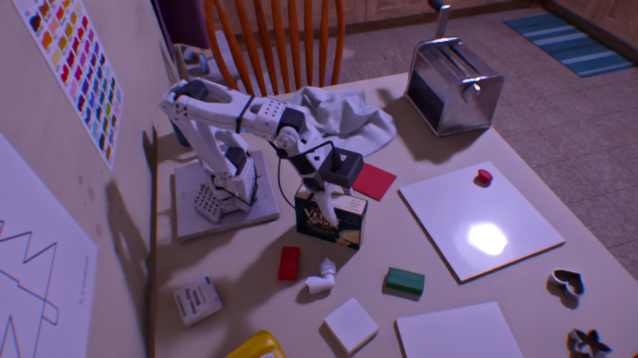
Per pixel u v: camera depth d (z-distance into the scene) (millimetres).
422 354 503
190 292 557
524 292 570
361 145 794
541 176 1762
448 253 608
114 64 678
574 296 552
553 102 2156
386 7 2592
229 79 1252
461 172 731
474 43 2630
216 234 645
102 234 470
